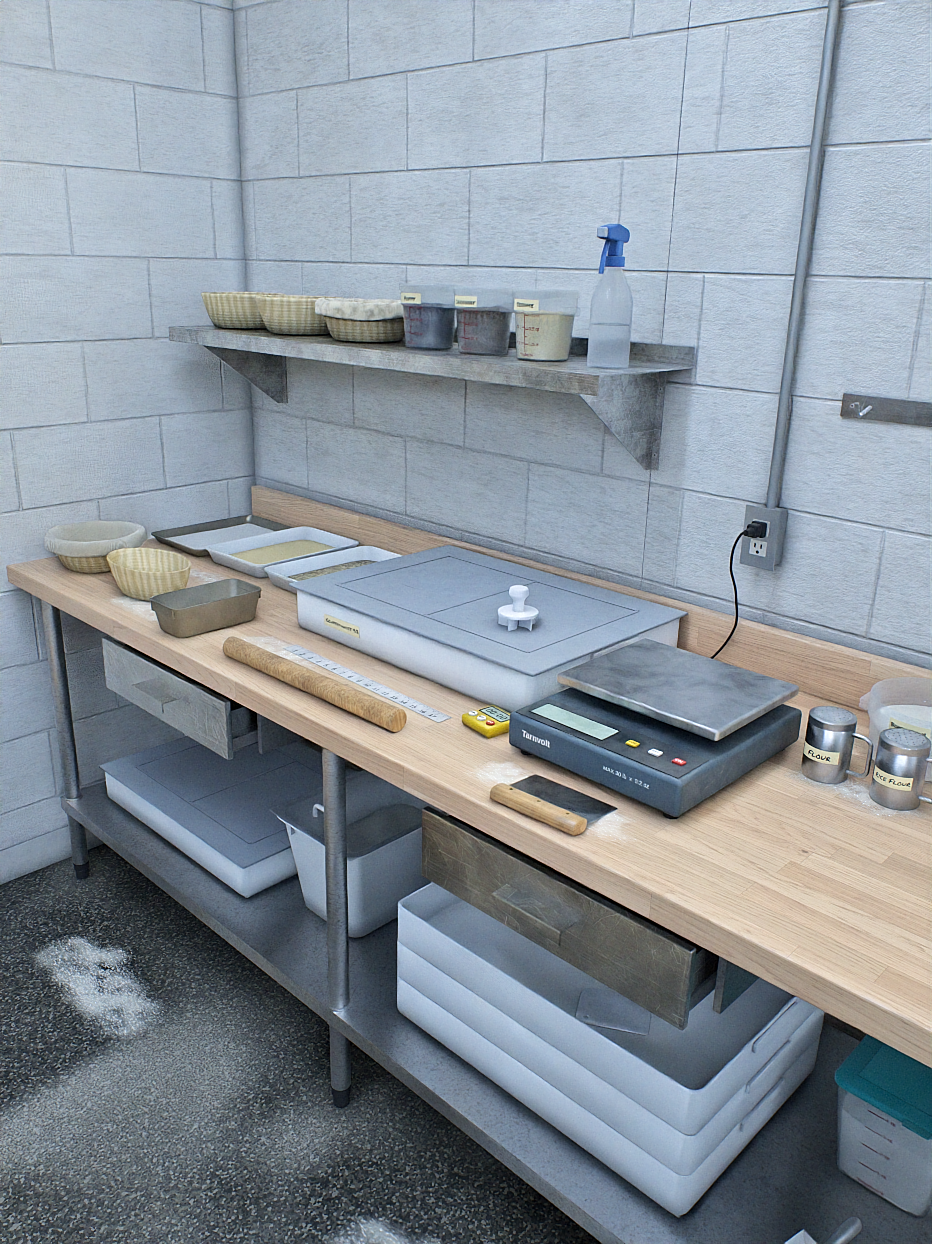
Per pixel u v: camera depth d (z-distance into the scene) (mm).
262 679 1881
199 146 2671
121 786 2655
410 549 2557
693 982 1341
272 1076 2155
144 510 2818
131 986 2409
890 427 1710
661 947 1319
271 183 2692
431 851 1615
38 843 2834
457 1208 1866
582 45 1954
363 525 2666
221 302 2550
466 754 1614
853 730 1528
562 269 2103
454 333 2349
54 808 2848
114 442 2705
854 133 1645
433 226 2326
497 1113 1759
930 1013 1075
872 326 1693
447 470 2472
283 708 1779
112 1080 2135
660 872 1312
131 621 2161
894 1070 1615
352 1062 2198
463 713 1760
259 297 2422
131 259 2615
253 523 2953
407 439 2547
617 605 2031
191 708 2068
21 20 2296
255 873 2318
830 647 1825
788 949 1170
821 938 1191
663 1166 1558
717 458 1951
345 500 2775
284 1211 1852
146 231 2625
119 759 2750
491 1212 1859
